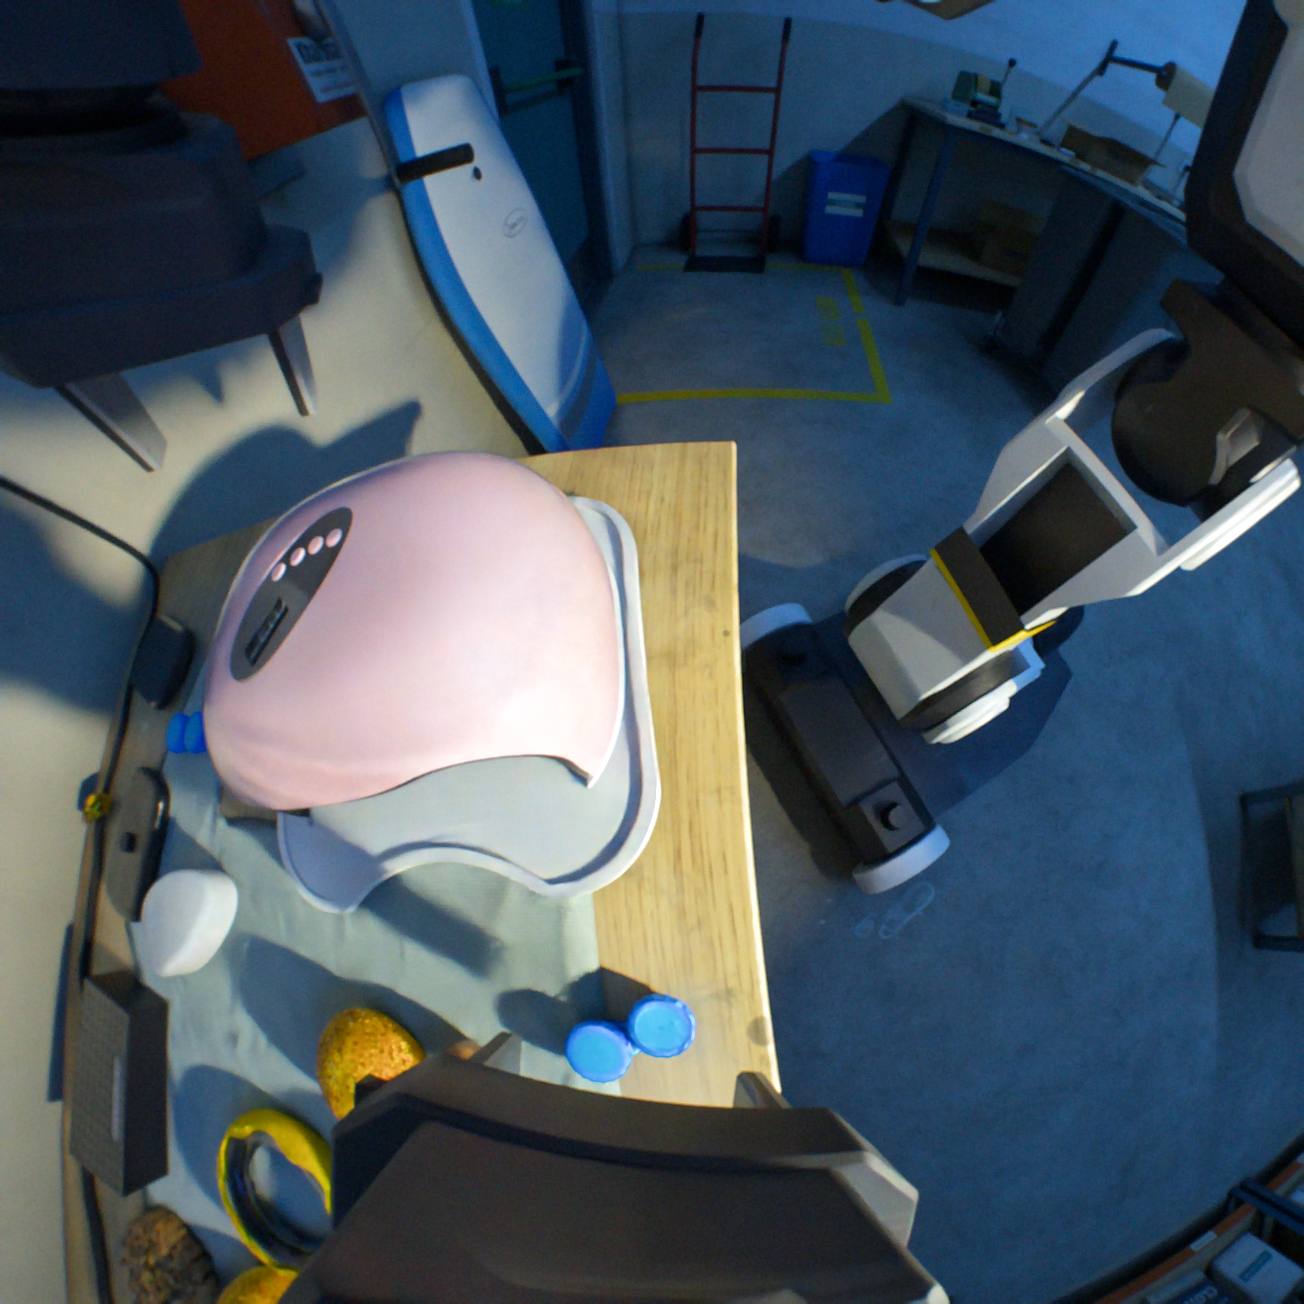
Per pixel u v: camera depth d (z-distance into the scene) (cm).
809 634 91.3
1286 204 9.3
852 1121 78.0
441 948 15.6
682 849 19.4
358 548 10.8
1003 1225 68.5
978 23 71.8
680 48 78.6
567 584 15.7
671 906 18.5
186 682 15.2
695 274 163.9
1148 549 29.3
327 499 11.5
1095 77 85.1
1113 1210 70.0
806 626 92.3
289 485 32.1
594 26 52.8
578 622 16.0
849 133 127.9
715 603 23.3
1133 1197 71.7
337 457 39.8
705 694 21.8
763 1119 7.7
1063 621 84.7
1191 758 119.8
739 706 21.9
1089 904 101.6
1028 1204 71.4
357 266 30.7
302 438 32.4
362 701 10.0
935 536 129.1
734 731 21.4
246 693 8.6
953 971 92.7
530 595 13.9
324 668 9.6
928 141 131.3
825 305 164.4
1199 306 19.0
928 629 43.6
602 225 131.3
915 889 97.8
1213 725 125.2
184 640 14.4
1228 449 24.1
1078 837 106.9
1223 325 18.5
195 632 16.3
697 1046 16.6
